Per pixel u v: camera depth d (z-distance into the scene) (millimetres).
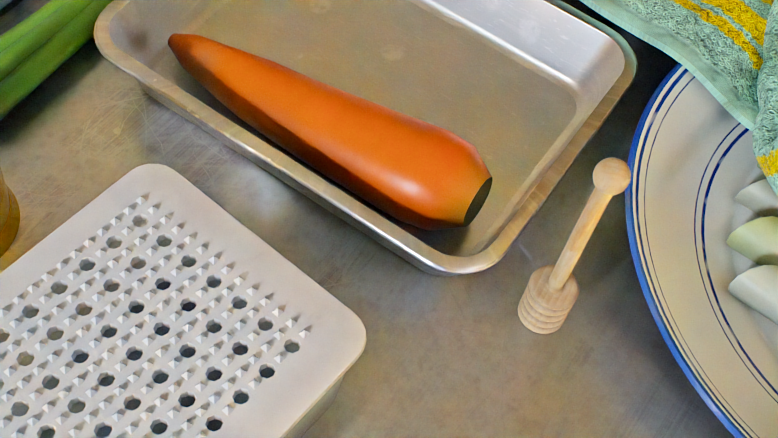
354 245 421
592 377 399
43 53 438
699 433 391
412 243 383
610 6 458
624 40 452
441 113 462
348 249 419
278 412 322
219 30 476
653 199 413
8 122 436
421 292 412
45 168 426
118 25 434
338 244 420
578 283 422
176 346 331
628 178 319
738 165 448
